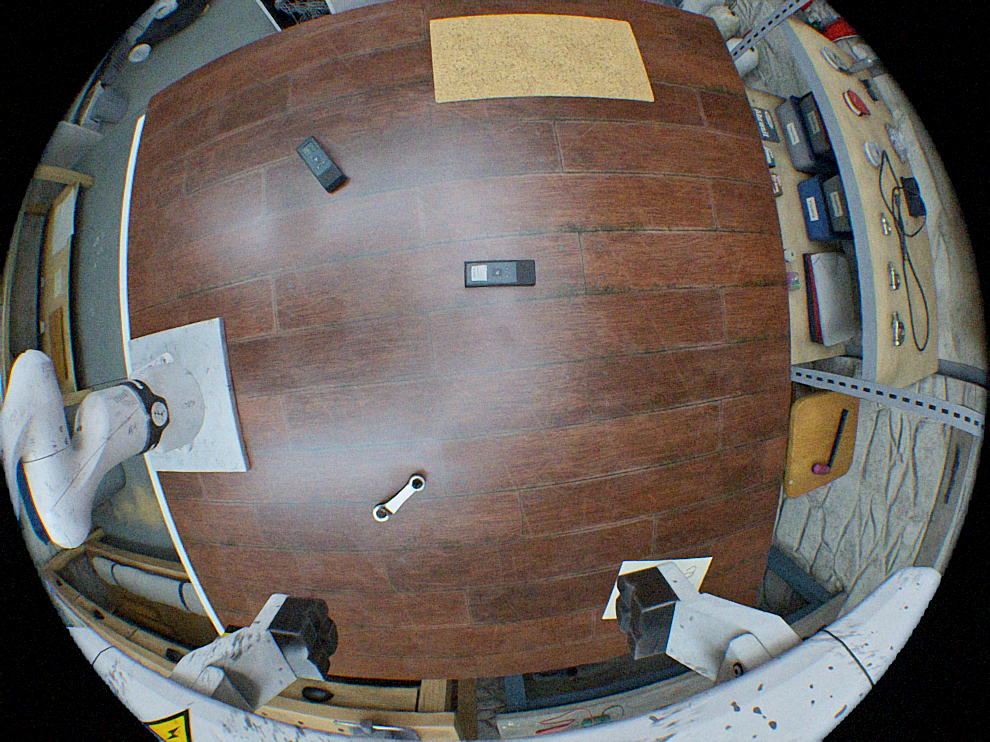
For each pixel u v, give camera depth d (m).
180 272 0.544
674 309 0.584
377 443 0.595
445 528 0.618
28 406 0.186
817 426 0.824
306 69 0.506
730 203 0.563
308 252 0.553
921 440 0.581
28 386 0.190
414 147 0.538
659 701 0.785
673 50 0.519
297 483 0.600
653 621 0.069
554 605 0.648
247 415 0.582
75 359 1.337
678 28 0.511
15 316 0.854
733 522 0.642
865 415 0.848
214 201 0.531
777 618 0.051
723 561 0.655
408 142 0.536
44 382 0.222
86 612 0.629
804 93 0.776
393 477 0.603
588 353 0.588
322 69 0.508
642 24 0.510
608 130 0.543
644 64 0.525
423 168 0.543
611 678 1.272
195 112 0.500
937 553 0.367
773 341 0.598
